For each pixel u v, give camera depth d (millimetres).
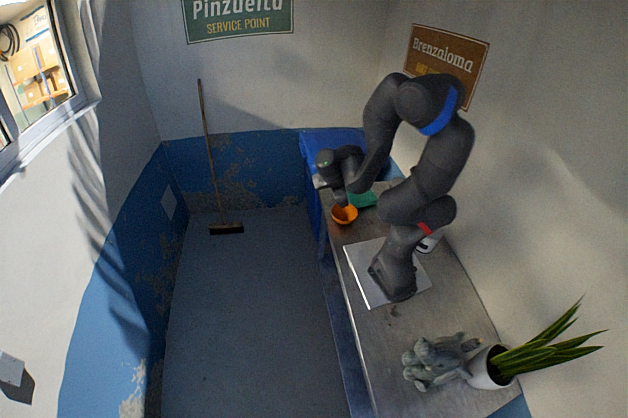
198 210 2159
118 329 845
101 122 876
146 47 1112
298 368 1267
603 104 287
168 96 1382
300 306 1592
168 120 1501
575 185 406
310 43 1340
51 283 511
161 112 1445
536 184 540
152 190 1440
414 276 780
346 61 1459
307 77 1502
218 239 1983
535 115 507
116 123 1008
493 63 619
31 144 507
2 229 331
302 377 1225
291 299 1628
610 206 303
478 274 808
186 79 1337
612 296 274
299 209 2310
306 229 2128
